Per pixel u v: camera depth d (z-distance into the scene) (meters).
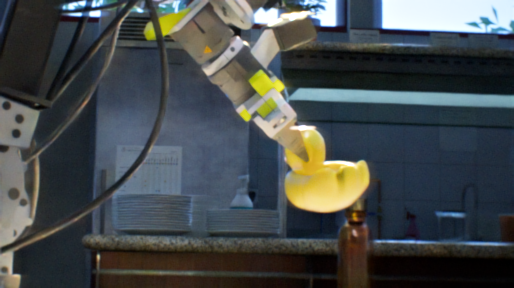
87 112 6.533
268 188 6.567
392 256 3.315
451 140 6.707
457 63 3.886
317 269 3.443
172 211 3.324
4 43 0.900
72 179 6.473
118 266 3.387
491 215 6.674
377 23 6.851
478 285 3.484
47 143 1.347
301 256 3.444
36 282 6.376
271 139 6.608
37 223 6.421
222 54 1.458
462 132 6.720
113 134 5.690
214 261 3.416
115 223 3.627
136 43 5.768
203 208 3.655
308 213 6.570
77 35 0.916
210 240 3.217
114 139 5.687
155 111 5.726
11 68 0.900
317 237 6.322
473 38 3.940
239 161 5.733
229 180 5.715
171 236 3.219
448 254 3.280
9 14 0.909
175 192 3.917
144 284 3.387
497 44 3.937
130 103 5.720
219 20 1.466
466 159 6.705
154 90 5.740
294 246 3.235
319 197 1.421
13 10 0.907
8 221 0.896
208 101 5.760
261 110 1.431
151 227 3.305
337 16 6.836
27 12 0.911
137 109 5.719
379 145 6.666
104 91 5.715
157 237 3.208
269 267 3.430
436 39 3.921
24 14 0.910
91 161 6.490
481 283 3.486
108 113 5.702
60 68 0.908
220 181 5.710
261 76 1.425
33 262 6.389
